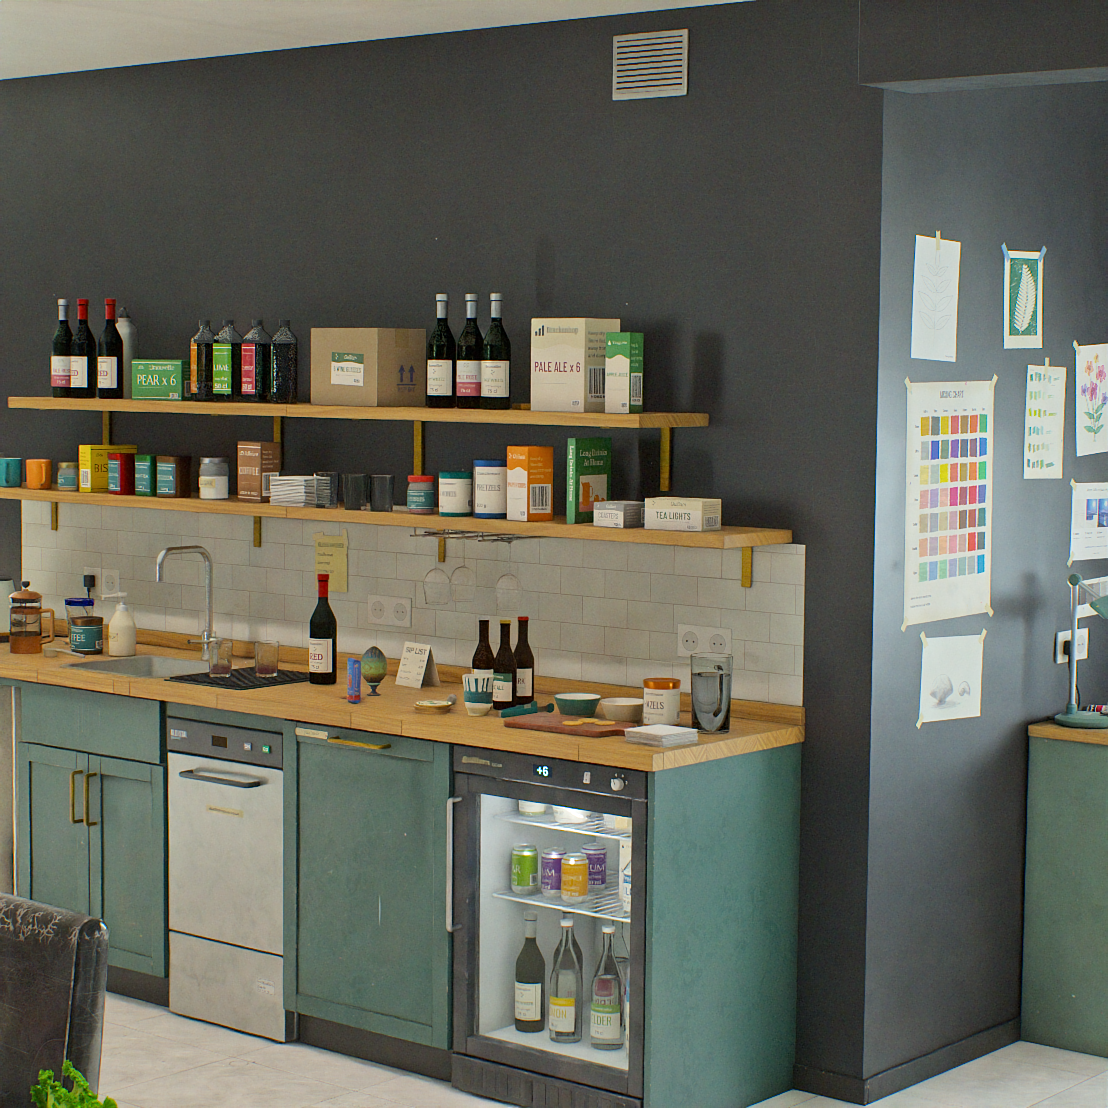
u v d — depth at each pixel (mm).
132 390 7204
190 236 7369
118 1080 6122
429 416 6393
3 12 6351
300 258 7075
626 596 6370
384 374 6554
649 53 6221
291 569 7160
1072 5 5340
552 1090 5847
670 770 5634
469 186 6646
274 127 7114
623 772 5657
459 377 6410
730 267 6110
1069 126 6504
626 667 6383
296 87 7048
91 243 7663
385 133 6834
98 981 3698
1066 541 6625
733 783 5831
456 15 6344
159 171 7442
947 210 6047
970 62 5510
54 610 7868
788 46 5963
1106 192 6687
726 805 5814
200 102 7309
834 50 5874
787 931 6048
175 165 7395
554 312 6480
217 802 6555
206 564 7172
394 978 6165
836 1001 6022
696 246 6173
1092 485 6720
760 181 6038
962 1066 6325
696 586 6224
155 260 7476
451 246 6700
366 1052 6326
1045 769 6477
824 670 5992
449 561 6760
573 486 6149
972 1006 6381
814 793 6030
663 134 6219
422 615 6836
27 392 7906
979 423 6226
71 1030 3665
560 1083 5832
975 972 6382
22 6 6239
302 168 7050
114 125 7564
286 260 7112
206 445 7374
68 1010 3670
